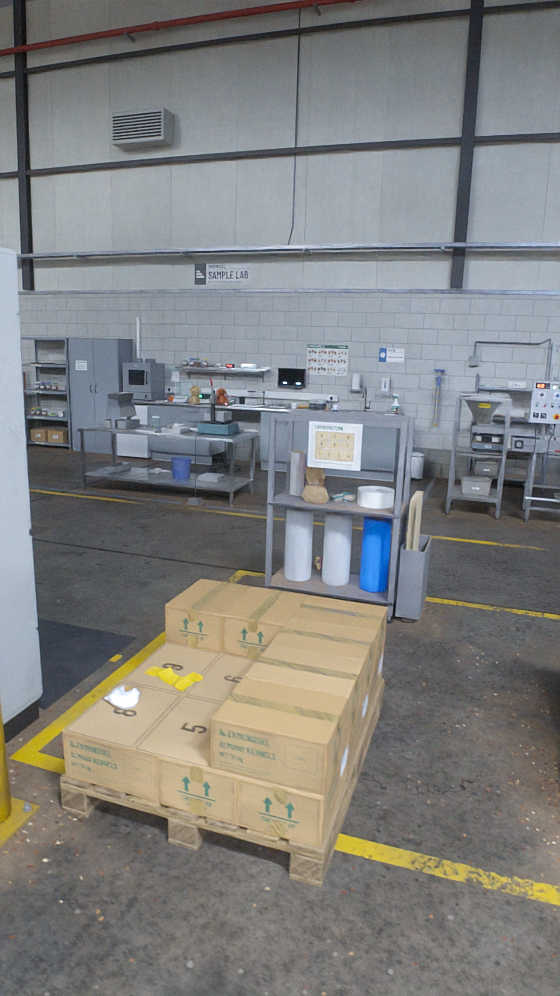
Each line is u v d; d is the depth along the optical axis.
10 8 9.710
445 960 1.755
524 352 8.447
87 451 10.475
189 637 2.907
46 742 2.711
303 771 1.949
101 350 9.980
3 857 2.071
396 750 2.744
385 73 8.236
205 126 9.148
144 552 5.353
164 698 2.476
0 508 2.521
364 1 8.118
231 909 1.911
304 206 8.952
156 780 2.148
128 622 3.963
